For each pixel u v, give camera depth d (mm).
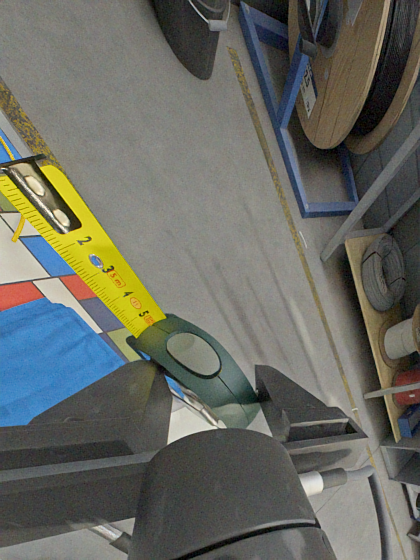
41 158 71
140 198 828
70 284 231
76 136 712
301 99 1029
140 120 799
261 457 55
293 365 1375
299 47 777
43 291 220
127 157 791
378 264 1307
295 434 89
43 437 54
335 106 960
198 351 104
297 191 1192
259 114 1047
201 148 924
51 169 72
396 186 1338
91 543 274
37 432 55
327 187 1346
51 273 222
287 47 1066
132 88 775
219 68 924
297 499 53
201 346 105
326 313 1484
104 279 95
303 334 1389
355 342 1711
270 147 1100
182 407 316
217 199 987
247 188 1060
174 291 935
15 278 209
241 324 1134
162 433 96
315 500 1679
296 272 1294
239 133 1005
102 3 707
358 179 1451
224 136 970
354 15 720
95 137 738
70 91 692
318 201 1320
